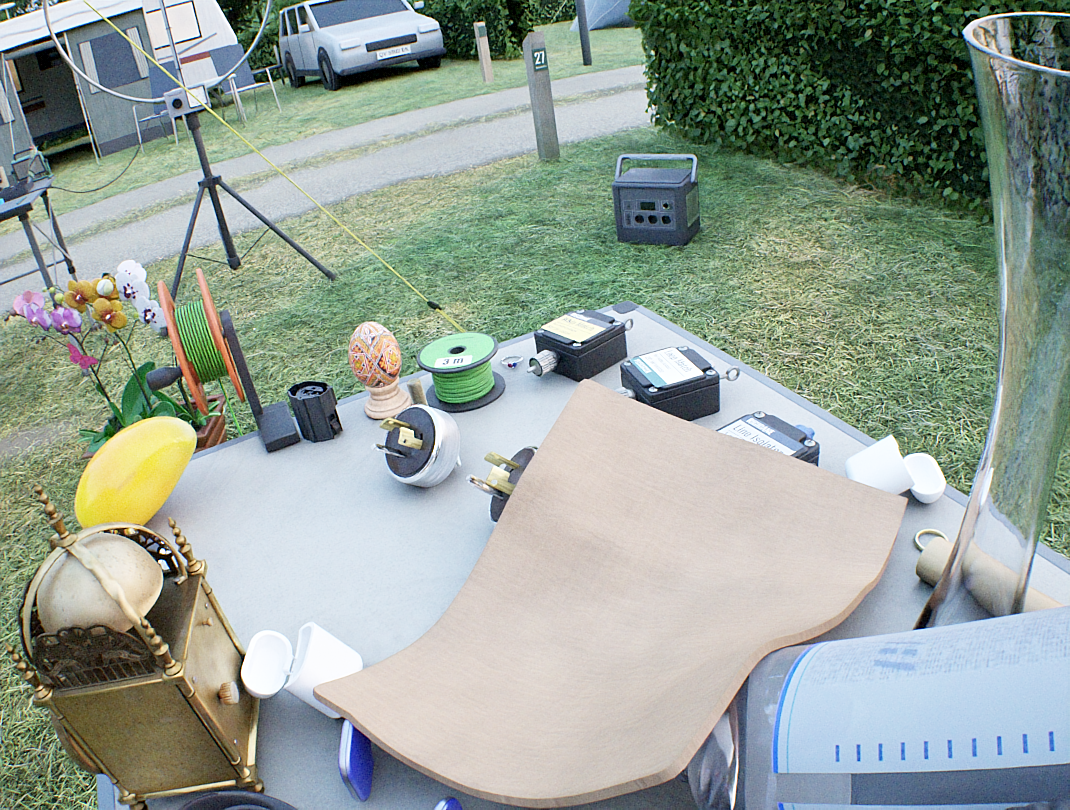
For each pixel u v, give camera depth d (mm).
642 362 580
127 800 316
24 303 1728
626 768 240
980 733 184
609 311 751
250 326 2798
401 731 325
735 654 280
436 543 485
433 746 315
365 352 598
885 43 2618
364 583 461
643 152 4222
